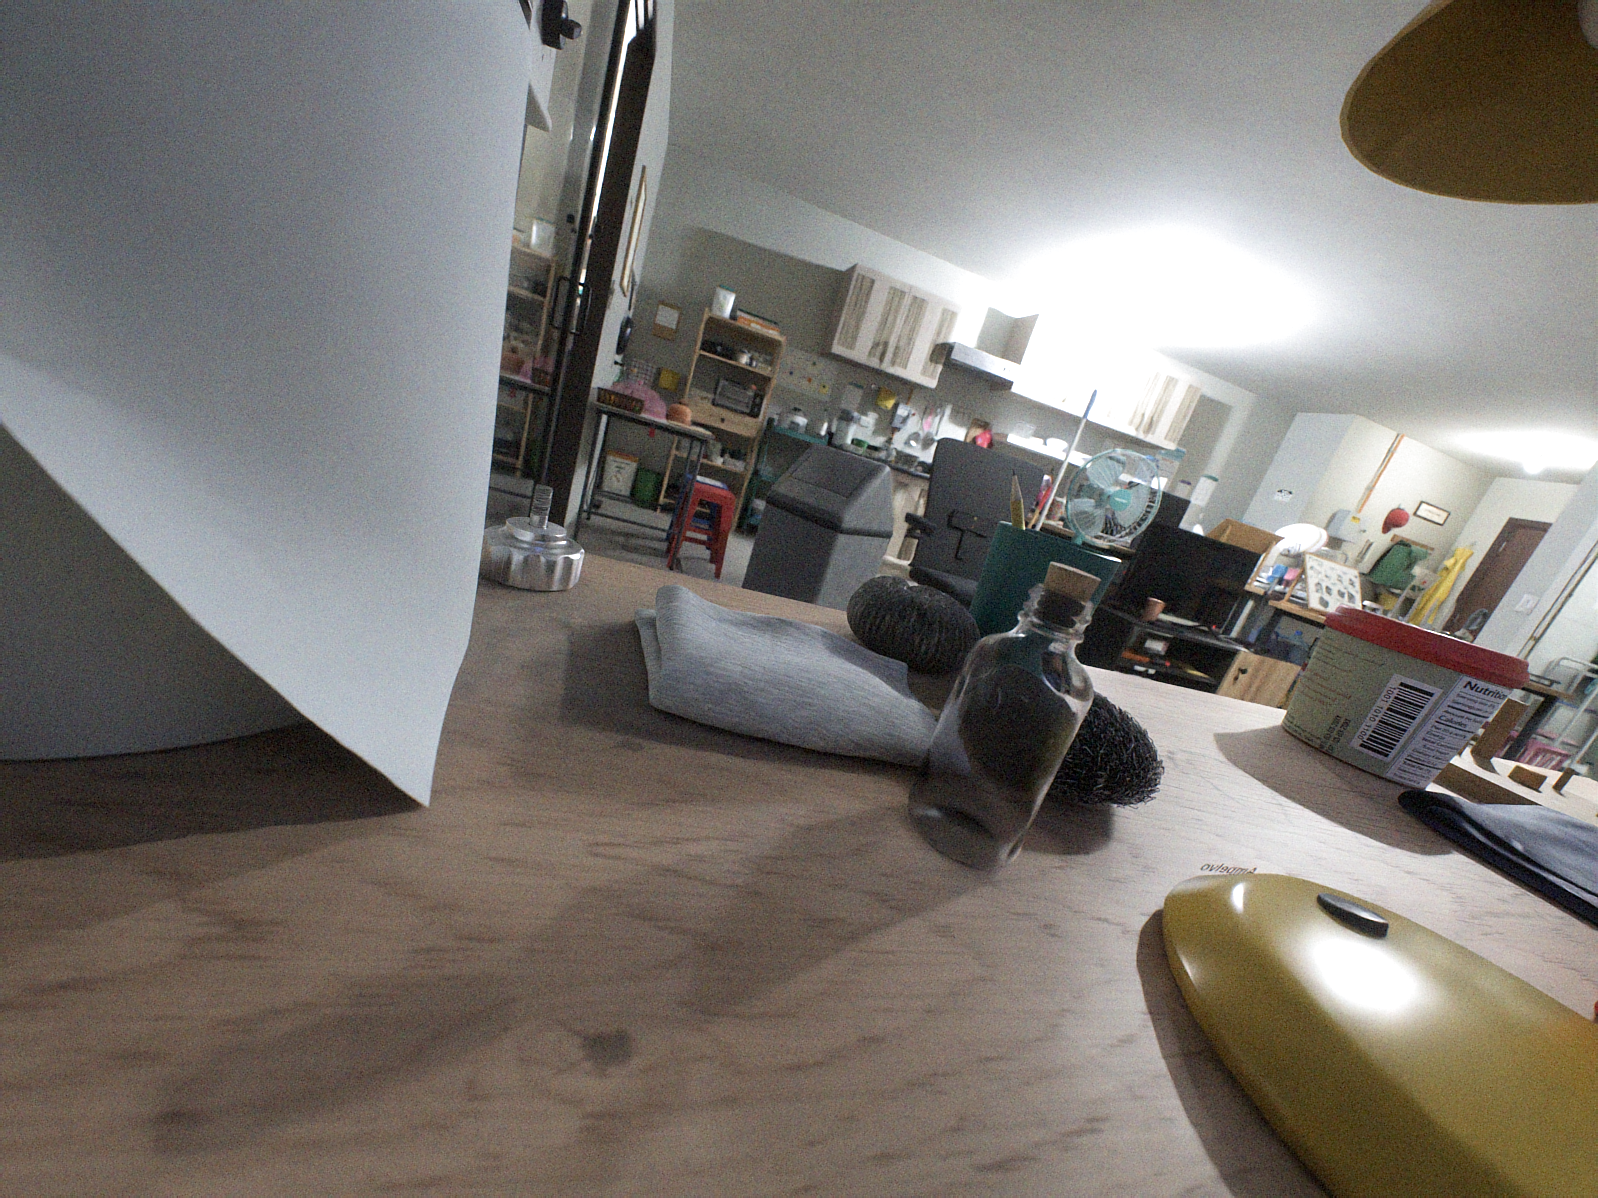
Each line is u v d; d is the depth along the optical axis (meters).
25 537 0.114
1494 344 3.224
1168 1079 0.135
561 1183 0.087
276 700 0.154
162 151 0.104
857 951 0.144
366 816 0.139
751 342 4.392
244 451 0.123
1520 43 0.190
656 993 0.119
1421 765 0.428
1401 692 0.424
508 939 0.121
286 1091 0.088
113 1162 0.076
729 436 4.606
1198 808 0.287
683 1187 0.091
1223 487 5.683
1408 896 0.262
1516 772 0.489
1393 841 0.322
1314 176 2.357
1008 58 2.231
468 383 0.172
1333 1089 0.125
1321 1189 0.121
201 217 0.109
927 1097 0.115
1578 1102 0.125
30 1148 0.075
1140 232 3.194
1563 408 3.748
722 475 4.696
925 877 0.178
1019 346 4.621
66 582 0.119
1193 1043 0.147
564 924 0.128
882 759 0.231
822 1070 0.114
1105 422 4.854
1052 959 0.161
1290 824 0.302
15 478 0.110
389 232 0.135
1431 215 2.374
